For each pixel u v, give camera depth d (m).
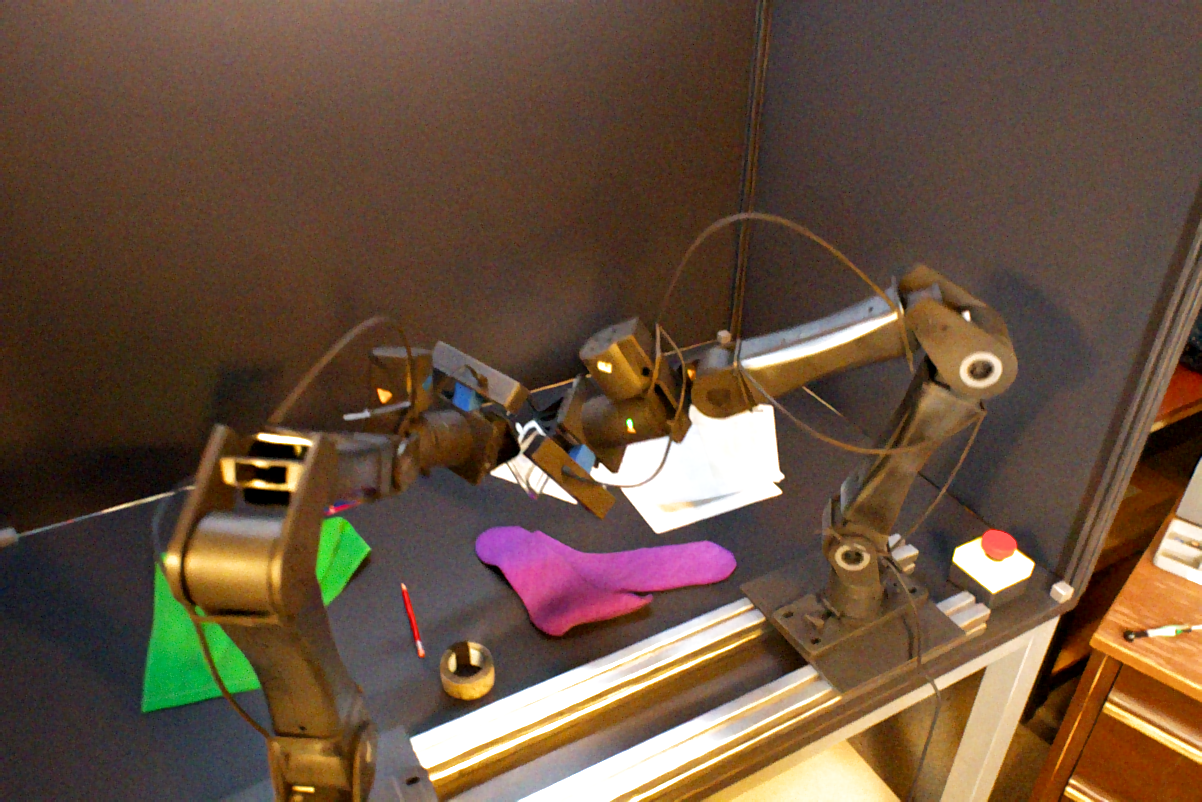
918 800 1.941
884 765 2.010
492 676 1.082
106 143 1.110
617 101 1.414
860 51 1.312
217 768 0.993
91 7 1.037
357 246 1.326
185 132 1.146
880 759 2.022
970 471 1.336
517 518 1.333
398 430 0.921
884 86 1.290
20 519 1.283
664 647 1.094
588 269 1.541
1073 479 1.184
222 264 1.246
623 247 1.554
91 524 1.314
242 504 1.353
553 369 1.609
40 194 1.103
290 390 1.386
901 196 1.315
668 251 1.604
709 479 1.408
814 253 1.511
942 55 1.192
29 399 1.211
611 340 0.984
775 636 1.154
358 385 1.438
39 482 1.271
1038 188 1.120
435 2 1.214
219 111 1.153
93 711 1.052
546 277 1.509
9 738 1.021
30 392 1.207
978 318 0.904
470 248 1.416
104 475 1.311
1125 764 1.338
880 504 1.006
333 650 0.737
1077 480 1.179
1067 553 1.223
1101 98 1.022
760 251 1.637
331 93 1.207
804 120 1.450
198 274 1.238
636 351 0.969
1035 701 2.067
